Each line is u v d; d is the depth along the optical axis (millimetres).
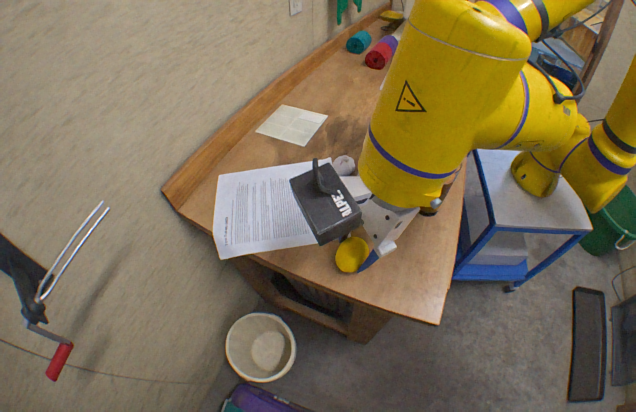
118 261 375
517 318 1051
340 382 878
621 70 1234
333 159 639
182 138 494
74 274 271
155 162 438
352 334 854
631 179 1284
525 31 293
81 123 262
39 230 205
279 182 580
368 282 437
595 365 777
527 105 198
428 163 214
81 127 263
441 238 502
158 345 497
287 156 639
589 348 856
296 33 785
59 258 181
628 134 395
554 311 1049
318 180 224
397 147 216
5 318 112
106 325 336
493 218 719
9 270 139
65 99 223
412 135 202
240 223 501
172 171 489
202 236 638
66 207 256
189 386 638
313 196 242
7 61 113
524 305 1096
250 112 679
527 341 960
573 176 594
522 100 195
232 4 488
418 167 219
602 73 1341
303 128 714
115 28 265
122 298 385
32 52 147
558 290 1131
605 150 464
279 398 804
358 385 871
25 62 142
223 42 514
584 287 1084
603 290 1083
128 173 377
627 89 367
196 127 526
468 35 141
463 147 206
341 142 683
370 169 257
